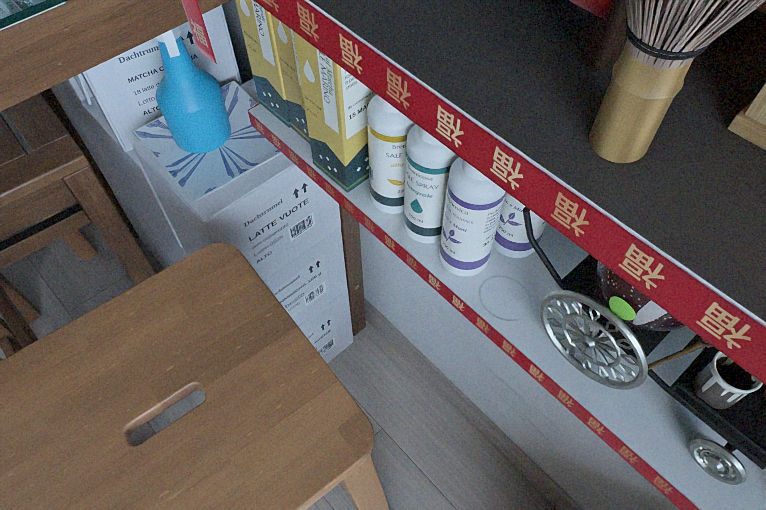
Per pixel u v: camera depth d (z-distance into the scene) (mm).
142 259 1083
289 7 319
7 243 1295
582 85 268
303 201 973
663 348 574
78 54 584
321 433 643
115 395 667
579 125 255
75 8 551
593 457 1048
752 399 494
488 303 601
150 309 725
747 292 210
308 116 636
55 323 1542
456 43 284
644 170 241
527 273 620
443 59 278
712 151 246
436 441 1376
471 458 1355
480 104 262
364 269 1366
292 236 1016
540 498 1310
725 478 498
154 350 696
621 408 542
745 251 220
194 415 654
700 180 238
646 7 184
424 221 607
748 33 286
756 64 275
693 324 229
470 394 1318
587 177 239
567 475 1176
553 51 281
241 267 757
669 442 526
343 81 553
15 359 690
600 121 236
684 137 250
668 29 198
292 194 941
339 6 300
